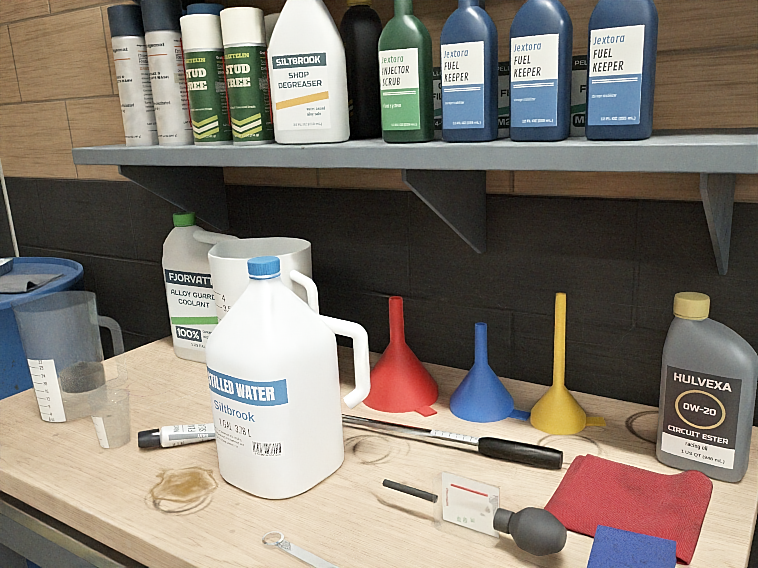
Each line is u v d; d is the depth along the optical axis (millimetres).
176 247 1265
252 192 1421
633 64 703
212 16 1038
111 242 1745
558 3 745
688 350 812
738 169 644
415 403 1053
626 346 1054
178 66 1104
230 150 1012
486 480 854
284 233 1399
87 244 1808
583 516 760
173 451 967
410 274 1249
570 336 1102
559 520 757
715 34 885
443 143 845
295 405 808
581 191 1034
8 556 1138
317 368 829
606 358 1078
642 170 693
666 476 828
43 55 1710
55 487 888
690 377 816
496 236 1132
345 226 1306
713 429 813
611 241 1027
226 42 1001
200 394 1158
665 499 775
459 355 1232
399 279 1265
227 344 810
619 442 931
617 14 700
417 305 1257
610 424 983
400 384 1058
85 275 1851
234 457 845
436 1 1088
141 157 1131
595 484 821
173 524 795
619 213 1010
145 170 1280
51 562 995
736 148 641
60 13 1630
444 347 1246
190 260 1245
